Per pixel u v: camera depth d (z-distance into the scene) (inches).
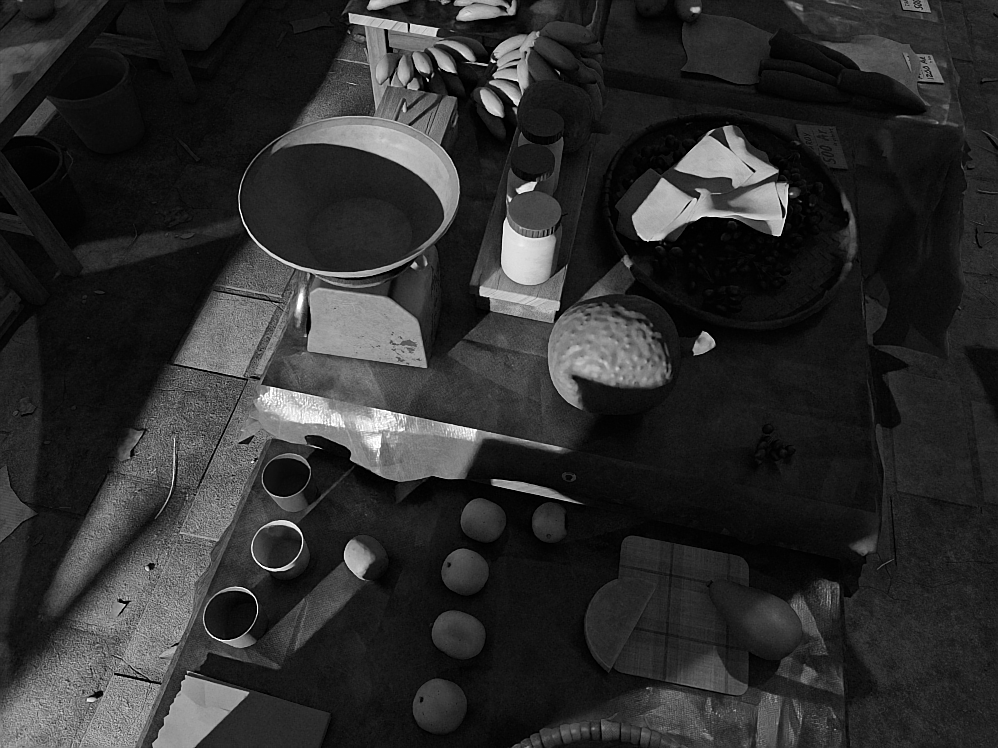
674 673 38.65
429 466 42.38
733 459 40.35
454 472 42.34
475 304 44.56
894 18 73.88
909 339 82.15
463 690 37.81
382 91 65.67
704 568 41.73
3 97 71.40
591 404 38.19
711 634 39.81
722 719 37.68
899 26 73.17
